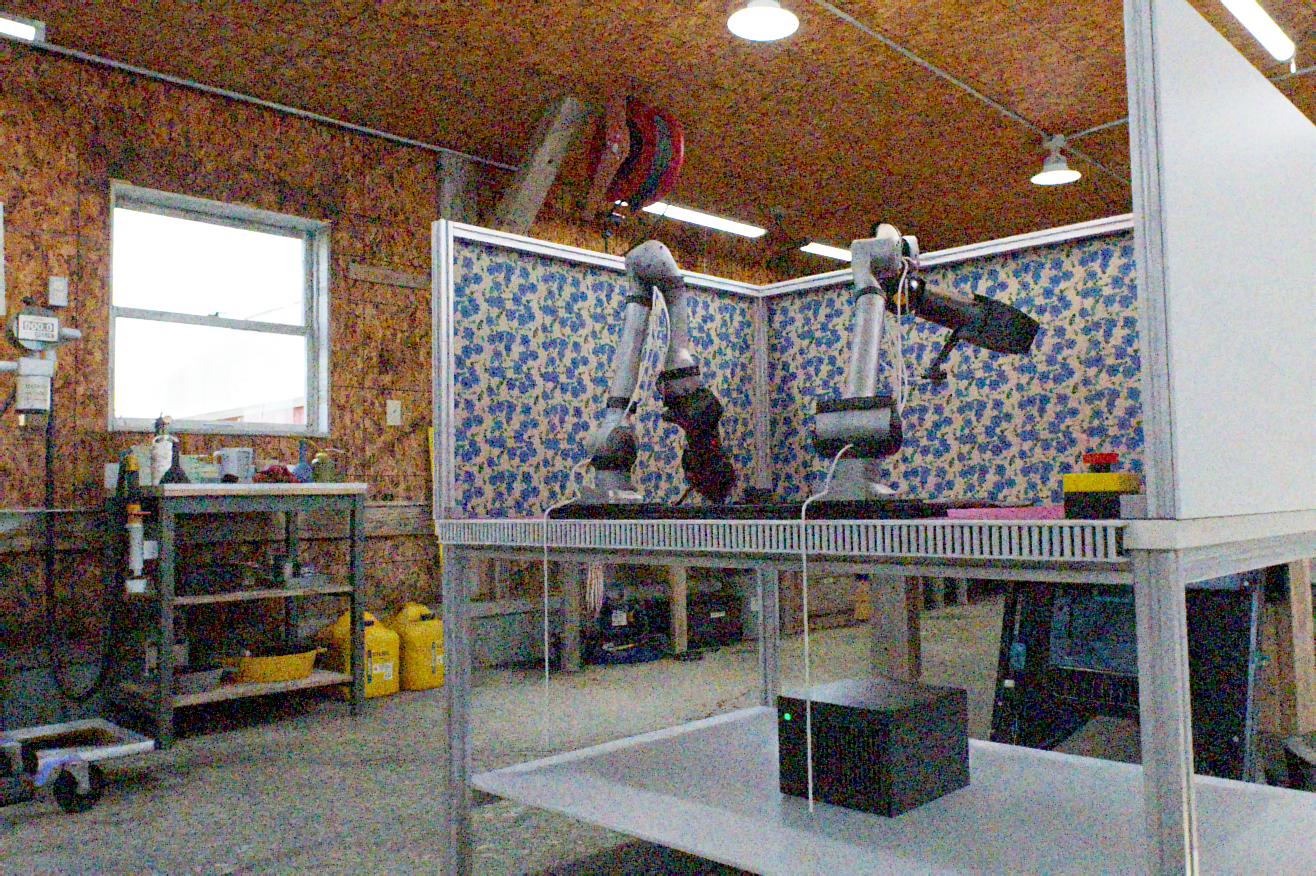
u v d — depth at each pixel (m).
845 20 3.891
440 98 4.571
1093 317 2.302
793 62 4.262
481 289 2.270
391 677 4.363
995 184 5.999
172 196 4.293
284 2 3.672
